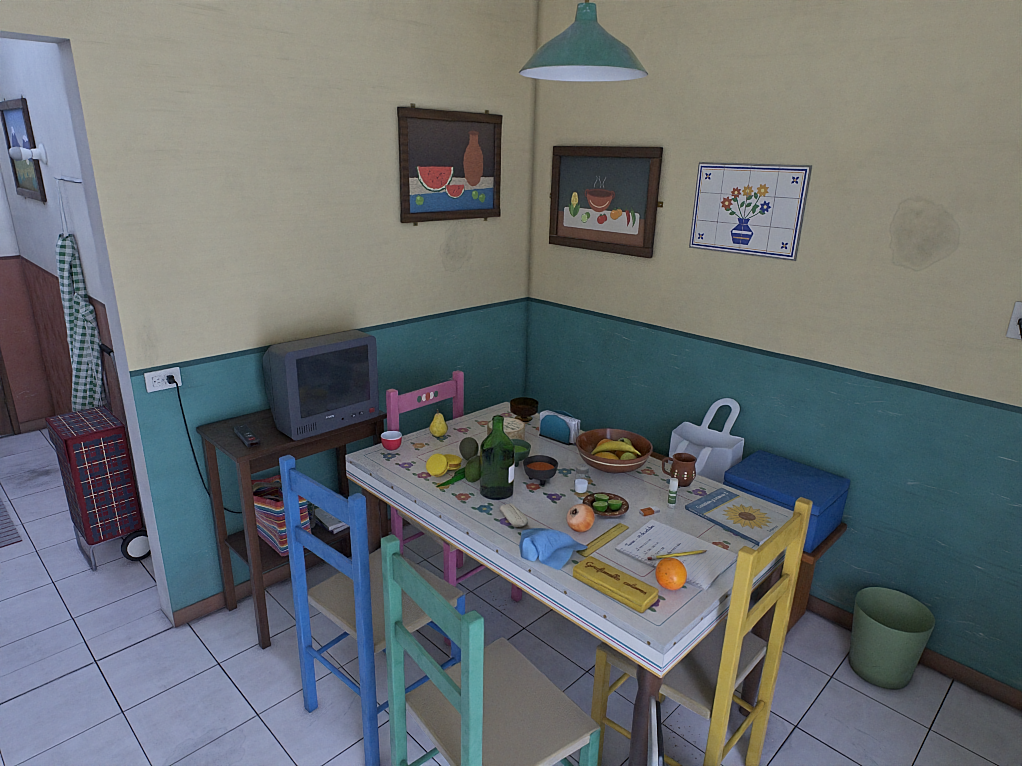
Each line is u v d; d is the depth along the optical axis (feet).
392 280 9.359
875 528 8.107
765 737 6.963
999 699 7.512
